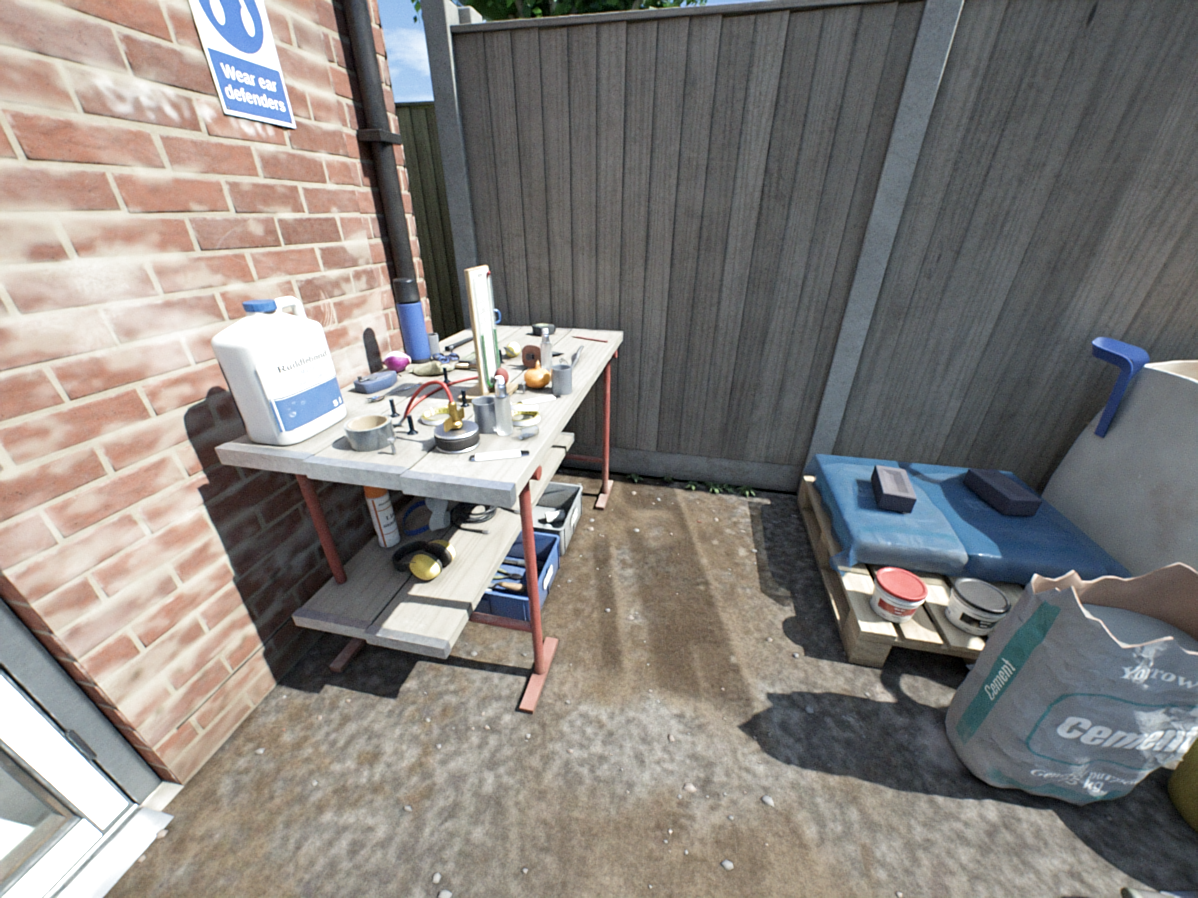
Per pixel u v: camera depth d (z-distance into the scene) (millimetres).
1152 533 1332
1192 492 1249
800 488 2094
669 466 2286
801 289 1782
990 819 1012
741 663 1361
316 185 1253
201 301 990
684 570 1716
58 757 877
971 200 1540
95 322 817
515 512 1607
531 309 2050
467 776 1084
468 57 1651
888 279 1704
